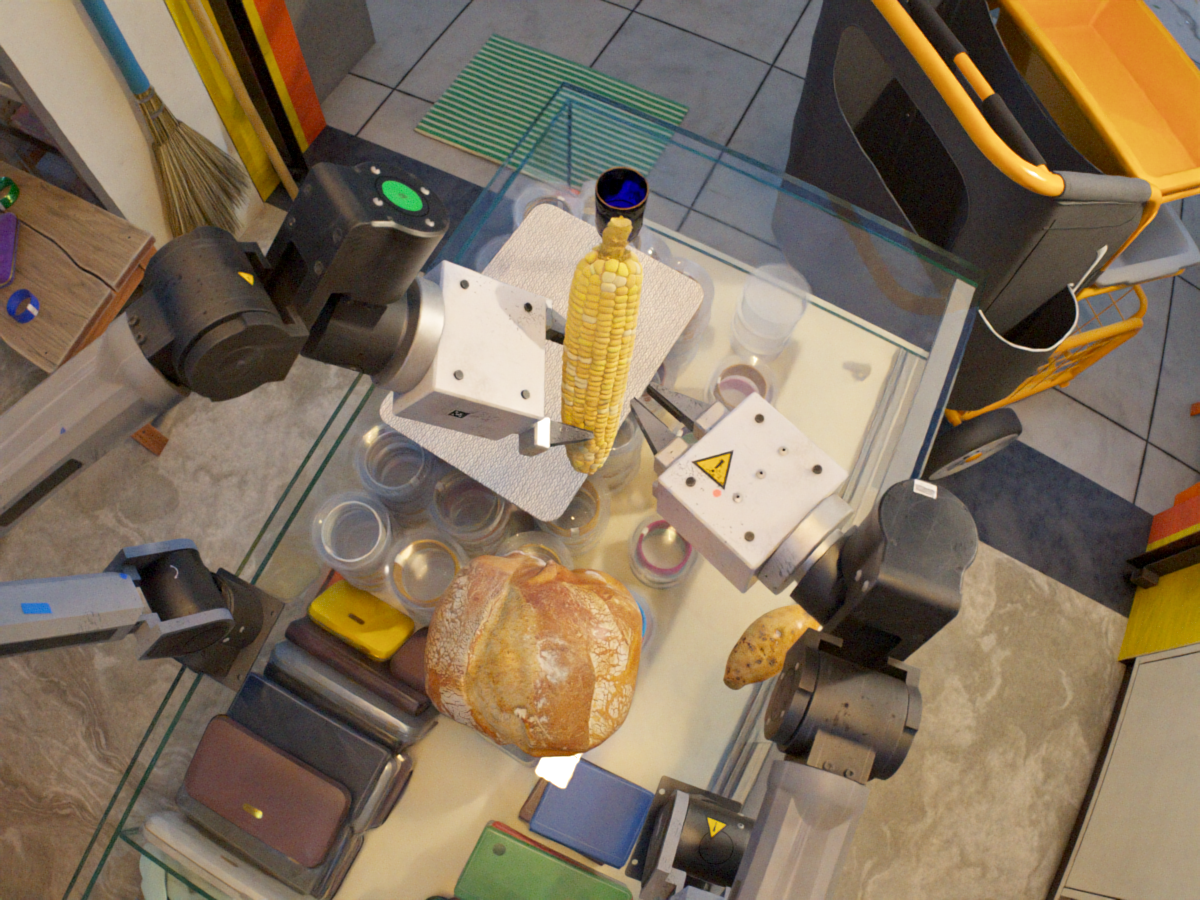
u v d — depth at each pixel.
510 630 0.692
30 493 0.379
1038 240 0.926
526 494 0.827
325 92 2.146
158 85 1.478
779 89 2.231
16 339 1.364
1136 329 1.696
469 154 2.113
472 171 2.095
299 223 0.404
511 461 0.837
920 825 1.626
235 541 1.767
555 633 0.691
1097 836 1.475
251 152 1.896
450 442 0.841
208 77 1.616
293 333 0.405
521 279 0.903
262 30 1.694
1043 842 1.614
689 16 2.312
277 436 1.848
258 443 1.841
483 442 0.842
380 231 0.396
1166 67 1.155
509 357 0.511
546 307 0.564
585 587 0.726
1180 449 1.930
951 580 0.397
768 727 0.442
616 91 2.189
